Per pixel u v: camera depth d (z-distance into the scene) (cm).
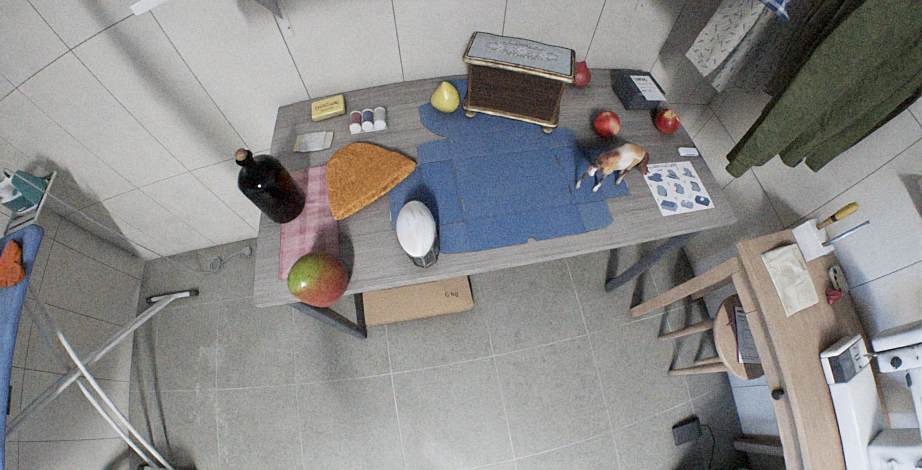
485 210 71.0
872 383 46.0
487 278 146.5
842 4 31.4
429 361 131.5
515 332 136.3
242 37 64.4
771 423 95.3
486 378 128.4
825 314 61.5
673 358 129.0
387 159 72.7
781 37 53.7
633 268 118.0
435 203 71.8
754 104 91.8
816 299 62.1
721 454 108.5
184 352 129.7
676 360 128.5
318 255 55.5
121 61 55.6
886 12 20.2
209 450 111.5
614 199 72.7
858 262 60.9
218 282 145.3
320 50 74.7
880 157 49.4
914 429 31.0
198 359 128.7
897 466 29.8
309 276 52.0
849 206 53.6
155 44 56.3
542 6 73.1
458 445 117.3
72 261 99.2
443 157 77.2
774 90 61.0
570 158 77.3
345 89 88.8
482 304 141.6
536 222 69.8
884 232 51.4
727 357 86.4
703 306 138.6
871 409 43.3
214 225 136.7
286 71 77.6
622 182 74.5
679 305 139.3
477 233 68.7
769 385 64.6
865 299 58.7
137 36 52.3
